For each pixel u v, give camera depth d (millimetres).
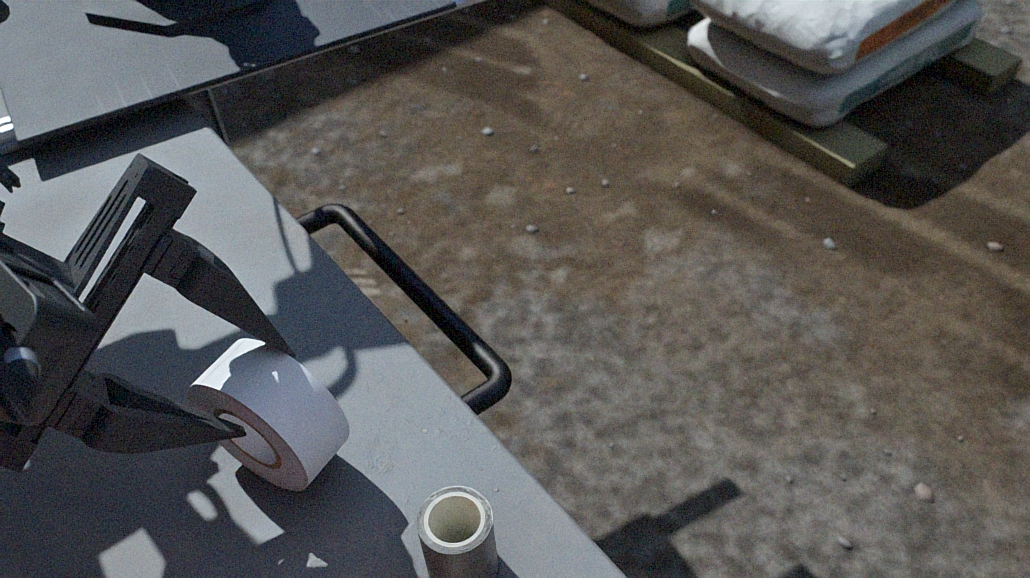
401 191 1696
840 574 1150
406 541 480
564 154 1754
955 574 1145
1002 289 1473
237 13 806
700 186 1674
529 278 1528
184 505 500
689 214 1623
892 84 1747
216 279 415
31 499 506
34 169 710
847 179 1644
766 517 1209
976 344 1397
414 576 466
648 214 1627
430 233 1614
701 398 1346
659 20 1913
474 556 426
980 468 1248
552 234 1600
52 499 505
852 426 1302
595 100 1872
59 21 814
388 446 521
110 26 804
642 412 1332
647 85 1902
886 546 1174
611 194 1668
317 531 486
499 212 1645
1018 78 1871
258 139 1822
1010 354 1381
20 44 789
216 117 1250
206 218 663
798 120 1694
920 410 1317
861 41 1564
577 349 1419
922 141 1741
